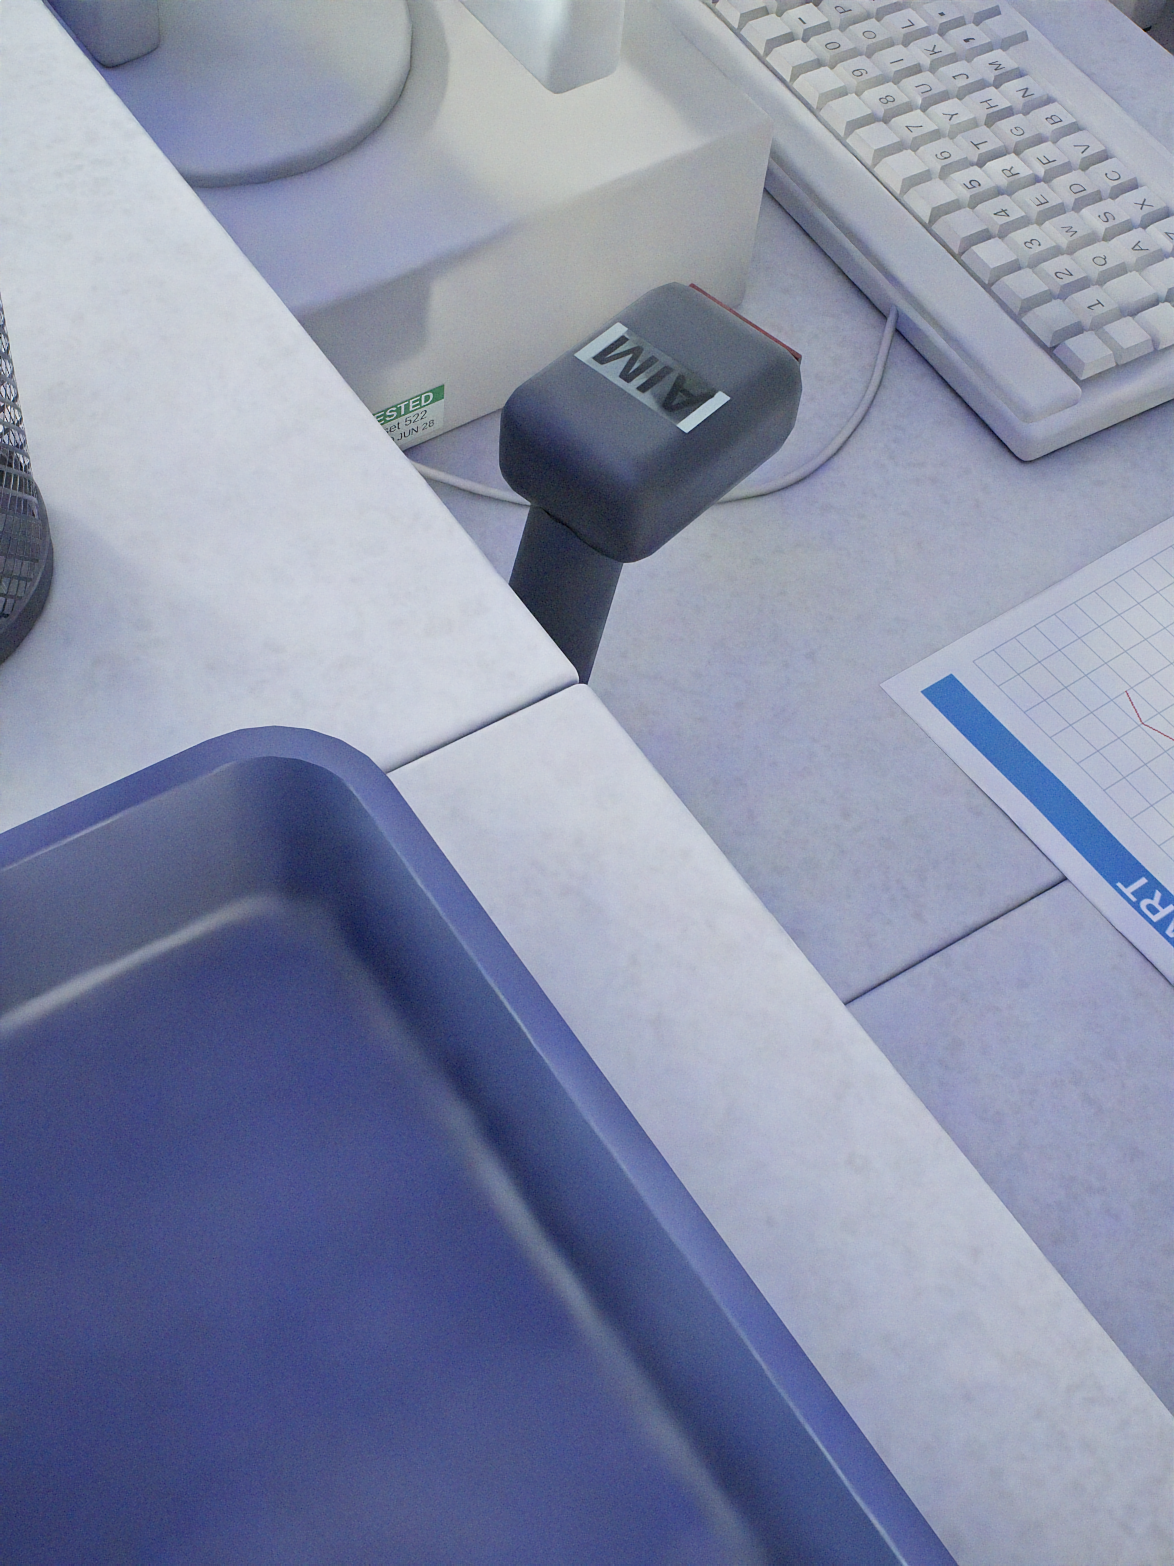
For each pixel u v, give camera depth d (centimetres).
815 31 98.5
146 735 46.8
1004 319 89.1
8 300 53.7
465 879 45.4
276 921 43.9
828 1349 40.3
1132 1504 39.1
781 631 82.2
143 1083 41.9
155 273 54.6
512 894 45.3
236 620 48.7
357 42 83.4
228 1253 40.1
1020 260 91.2
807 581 83.7
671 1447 38.6
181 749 46.7
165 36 82.0
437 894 39.8
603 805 46.7
